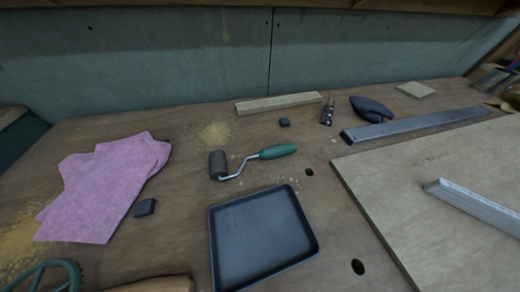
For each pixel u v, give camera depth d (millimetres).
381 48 480
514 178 283
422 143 343
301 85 516
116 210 224
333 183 277
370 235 219
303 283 181
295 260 190
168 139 340
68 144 319
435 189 245
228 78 429
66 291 166
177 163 296
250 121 394
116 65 334
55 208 203
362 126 396
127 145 280
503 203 247
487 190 263
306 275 186
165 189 258
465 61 640
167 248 200
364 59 497
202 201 246
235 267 187
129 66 342
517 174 290
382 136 353
